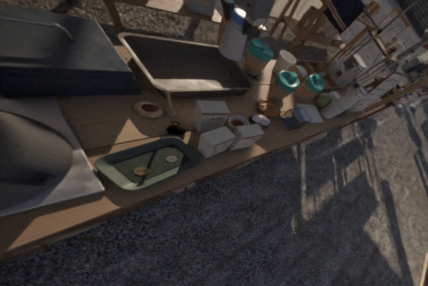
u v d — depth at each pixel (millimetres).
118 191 303
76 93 311
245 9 290
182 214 1022
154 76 408
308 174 1736
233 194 1237
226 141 331
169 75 429
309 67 792
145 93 386
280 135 574
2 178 207
